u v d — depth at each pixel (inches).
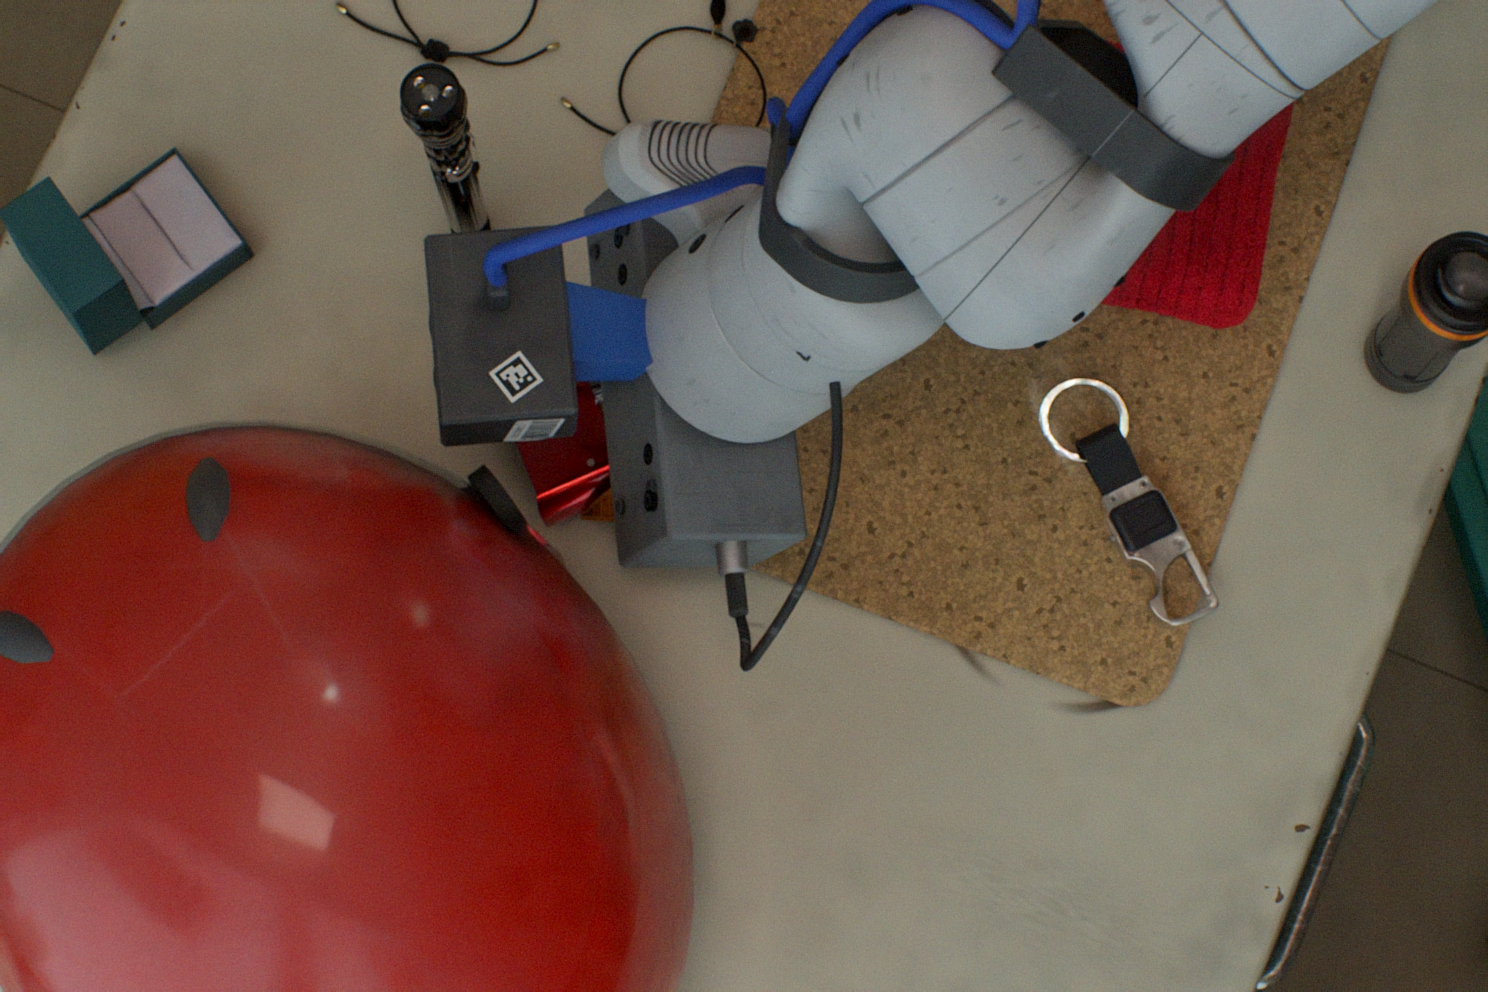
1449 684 78.51
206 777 33.33
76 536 35.55
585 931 35.00
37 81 82.22
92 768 33.67
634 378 39.07
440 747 33.93
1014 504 44.02
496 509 37.51
